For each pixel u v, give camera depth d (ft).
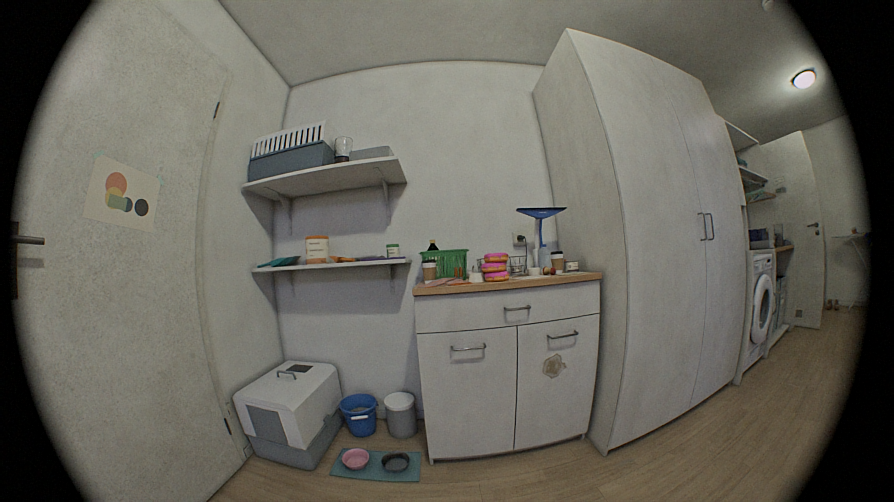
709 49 2.094
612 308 2.730
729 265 2.389
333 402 3.757
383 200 4.391
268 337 3.906
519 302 2.926
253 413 2.535
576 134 3.177
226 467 1.851
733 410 1.748
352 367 4.294
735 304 2.365
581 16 2.793
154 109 1.288
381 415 4.221
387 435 3.668
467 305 2.927
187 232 2.161
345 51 3.806
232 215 3.172
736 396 1.973
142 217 1.422
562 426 2.863
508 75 4.480
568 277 2.878
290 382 3.222
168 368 1.573
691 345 2.354
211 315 2.577
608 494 1.674
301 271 4.353
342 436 3.531
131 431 0.747
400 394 4.049
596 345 2.902
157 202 1.632
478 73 4.481
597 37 2.512
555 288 2.930
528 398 2.883
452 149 4.420
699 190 2.428
